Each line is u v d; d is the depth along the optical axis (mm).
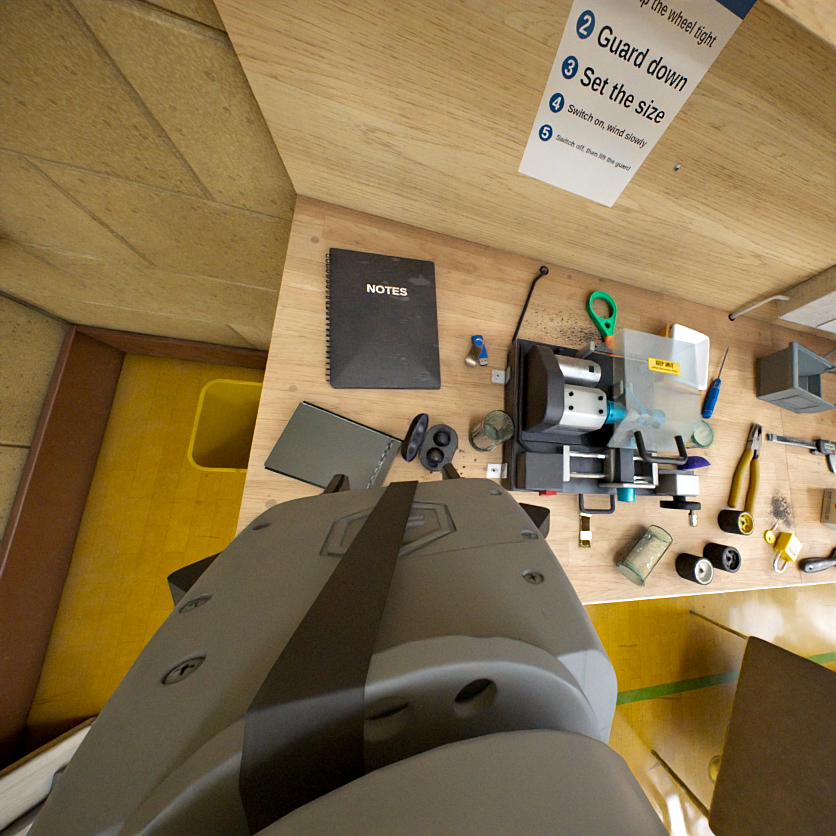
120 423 981
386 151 366
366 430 390
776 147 347
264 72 299
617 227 460
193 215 490
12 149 399
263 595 64
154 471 989
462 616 59
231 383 793
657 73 289
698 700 1460
